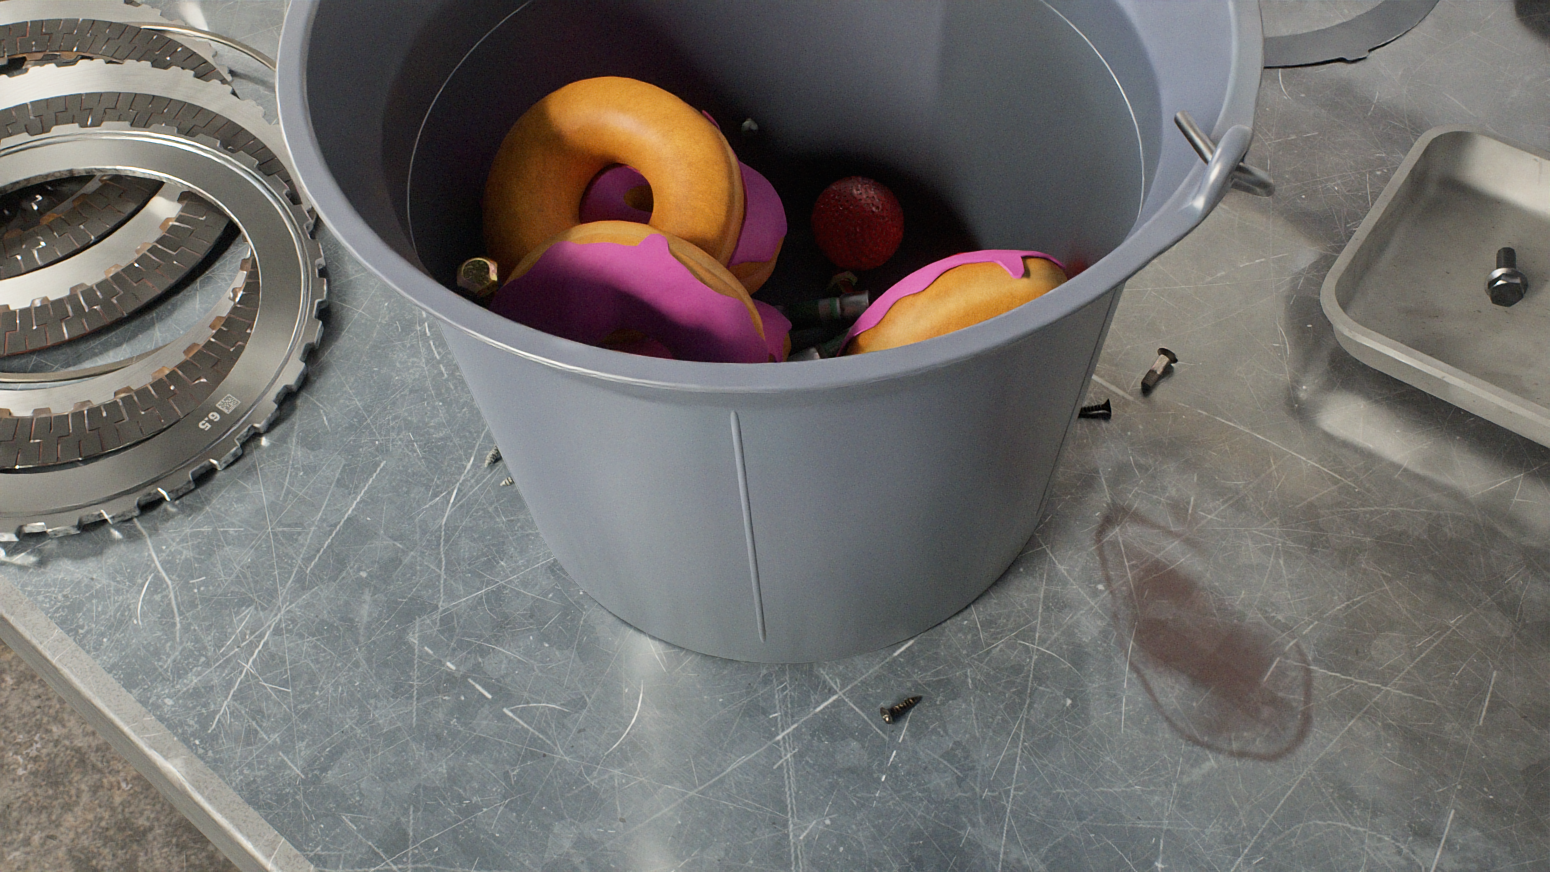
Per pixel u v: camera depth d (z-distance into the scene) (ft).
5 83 2.658
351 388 2.332
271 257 2.440
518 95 2.066
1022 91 2.078
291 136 1.562
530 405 1.641
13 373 2.347
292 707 2.022
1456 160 2.410
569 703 2.009
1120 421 2.237
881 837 1.885
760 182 2.132
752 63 2.235
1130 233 1.586
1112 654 2.018
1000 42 2.064
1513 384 2.202
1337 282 2.215
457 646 2.065
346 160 1.615
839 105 2.279
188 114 2.624
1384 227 2.322
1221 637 2.024
